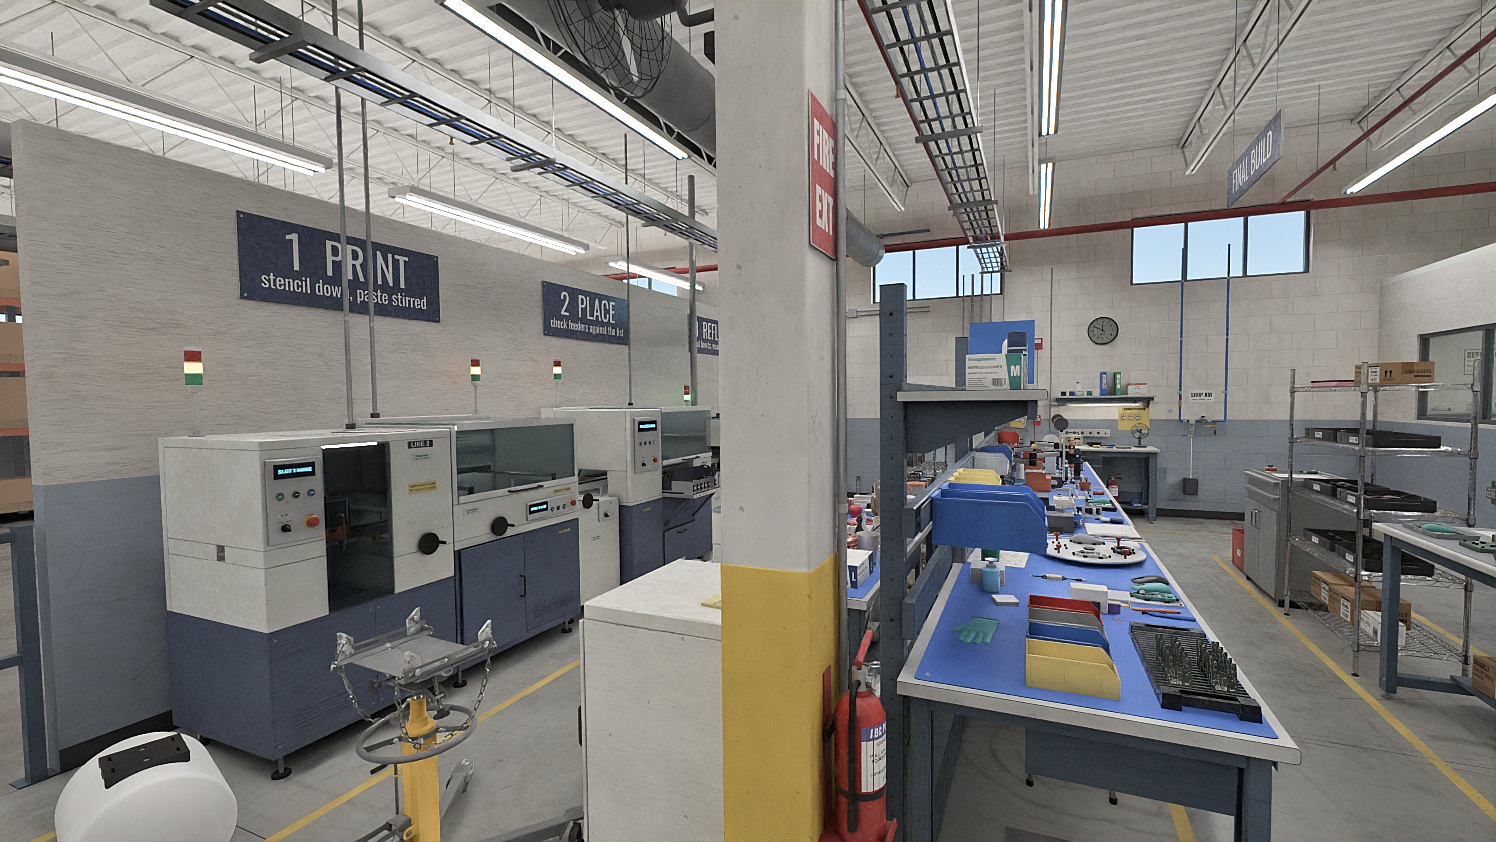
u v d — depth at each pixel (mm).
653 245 10837
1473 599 4706
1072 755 1505
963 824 2303
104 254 2795
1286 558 4406
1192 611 1965
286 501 2586
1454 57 5404
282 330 3456
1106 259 8127
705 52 1397
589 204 10013
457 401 4503
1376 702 3167
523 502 3797
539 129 7001
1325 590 4093
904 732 1610
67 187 2687
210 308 3154
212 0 2561
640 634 1802
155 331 2958
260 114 6762
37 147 2605
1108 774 1475
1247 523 5192
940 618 1922
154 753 2053
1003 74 6068
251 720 2606
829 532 1401
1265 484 4840
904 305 1565
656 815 1808
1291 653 3773
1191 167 7100
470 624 3425
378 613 2962
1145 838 2220
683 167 8413
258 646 2563
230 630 2639
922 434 1571
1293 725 2960
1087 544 2709
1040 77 4128
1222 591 4960
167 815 1926
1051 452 3519
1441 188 6436
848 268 9488
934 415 1557
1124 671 1542
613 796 1867
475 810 2411
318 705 2715
